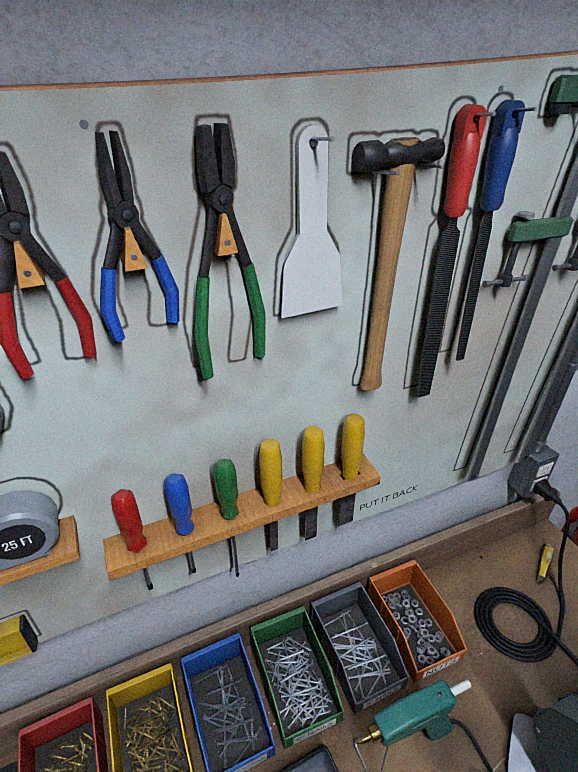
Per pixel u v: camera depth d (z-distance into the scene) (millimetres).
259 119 434
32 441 524
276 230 498
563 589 1012
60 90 370
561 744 675
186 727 826
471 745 804
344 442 680
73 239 429
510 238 608
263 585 896
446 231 557
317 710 828
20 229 393
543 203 620
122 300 476
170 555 636
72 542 571
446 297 610
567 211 618
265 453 619
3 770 786
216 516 670
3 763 796
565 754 673
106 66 388
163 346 521
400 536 996
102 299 440
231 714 826
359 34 446
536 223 604
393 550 981
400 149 474
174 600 814
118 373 518
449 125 510
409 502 936
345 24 437
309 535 774
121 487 608
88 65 383
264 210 481
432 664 863
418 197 543
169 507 611
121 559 620
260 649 905
